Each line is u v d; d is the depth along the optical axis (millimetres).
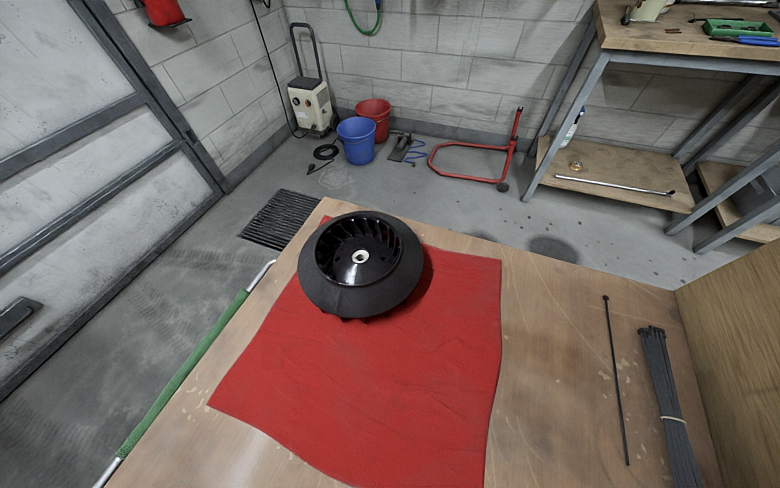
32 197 1076
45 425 1089
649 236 1511
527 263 419
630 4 1208
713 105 1429
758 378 257
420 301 388
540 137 1835
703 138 1551
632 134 1670
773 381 245
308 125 2204
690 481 249
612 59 1046
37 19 967
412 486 268
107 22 1099
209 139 1656
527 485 265
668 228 1500
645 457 274
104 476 322
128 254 1454
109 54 1154
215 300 1396
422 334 359
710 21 986
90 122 1152
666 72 1401
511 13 1457
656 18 1078
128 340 1288
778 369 245
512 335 354
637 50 978
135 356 1241
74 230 1222
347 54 1971
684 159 1665
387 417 305
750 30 917
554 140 1355
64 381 1189
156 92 1323
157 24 1188
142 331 1312
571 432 289
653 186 1500
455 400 312
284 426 304
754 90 1330
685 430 272
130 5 1156
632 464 271
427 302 387
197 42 1440
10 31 923
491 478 270
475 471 273
